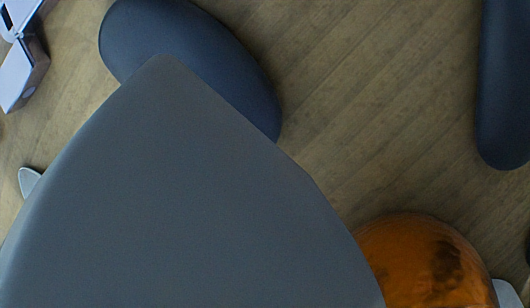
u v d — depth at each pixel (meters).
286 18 0.147
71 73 0.170
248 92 0.139
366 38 0.145
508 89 0.120
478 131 0.139
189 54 0.134
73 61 0.167
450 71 0.144
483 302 0.094
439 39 0.139
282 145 0.169
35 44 0.157
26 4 0.137
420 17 0.137
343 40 0.147
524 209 0.163
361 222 0.179
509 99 0.121
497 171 0.157
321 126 0.163
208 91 0.071
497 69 0.121
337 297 0.052
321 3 0.142
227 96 0.139
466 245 0.127
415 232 0.134
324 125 0.163
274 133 0.149
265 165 0.064
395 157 0.164
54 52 0.167
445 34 0.138
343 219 0.180
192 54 0.134
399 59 0.146
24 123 0.188
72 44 0.164
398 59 0.146
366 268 0.074
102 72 0.168
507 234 0.170
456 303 0.094
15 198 0.217
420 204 0.171
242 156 0.056
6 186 0.214
